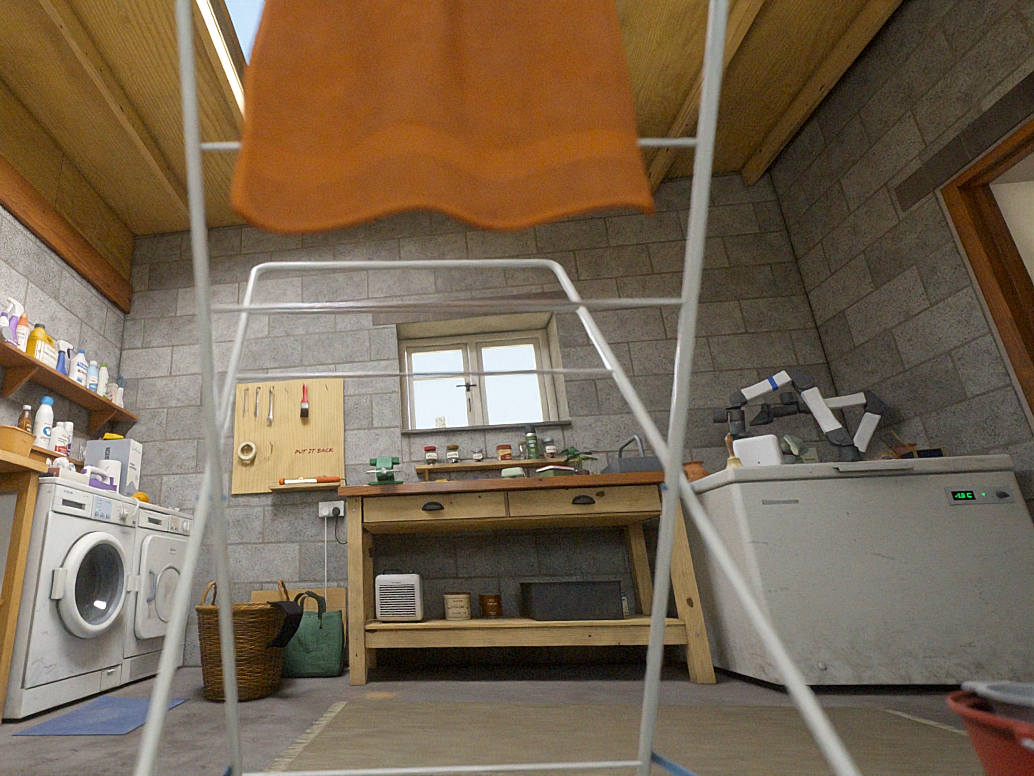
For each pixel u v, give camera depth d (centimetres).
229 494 323.1
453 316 336.9
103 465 269.1
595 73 48.5
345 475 316.9
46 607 191.6
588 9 51.2
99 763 133.9
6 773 128.2
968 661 185.6
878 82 257.1
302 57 51.3
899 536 199.2
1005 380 209.2
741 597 57.4
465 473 308.0
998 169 214.4
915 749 127.3
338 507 308.4
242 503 320.2
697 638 218.4
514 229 46.0
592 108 47.4
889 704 173.6
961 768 114.3
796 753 125.6
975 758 120.1
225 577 68.4
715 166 336.5
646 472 235.4
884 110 254.7
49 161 299.9
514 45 51.7
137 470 289.0
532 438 298.8
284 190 46.3
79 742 153.2
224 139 307.0
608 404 308.6
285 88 49.5
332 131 49.1
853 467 204.5
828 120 288.5
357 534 248.4
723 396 301.6
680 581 225.2
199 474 329.1
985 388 216.8
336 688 224.6
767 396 298.4
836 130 283.6
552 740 140.5
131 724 169.4
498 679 236.0
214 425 64.6
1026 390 204.7
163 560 271.5
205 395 63.9
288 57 50.6
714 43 57.9
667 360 311.6
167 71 266.0
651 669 72.5
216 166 326.5
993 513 197.4
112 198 350.9
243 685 202.3
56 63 260.6
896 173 250.6
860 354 276.9
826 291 297.1
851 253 278.7
